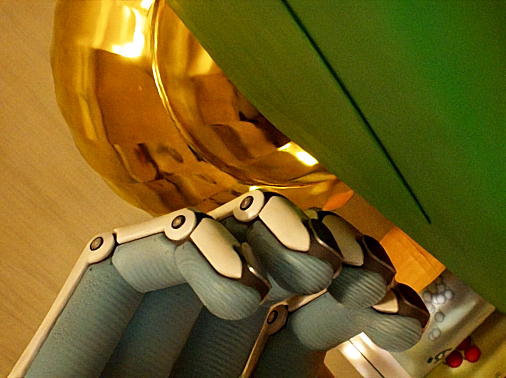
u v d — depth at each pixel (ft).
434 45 0.202
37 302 1.416
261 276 0.405
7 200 1.296
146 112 0.709
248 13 0.320
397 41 0.204
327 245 0.427
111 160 0.761
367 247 0.468
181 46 0.654
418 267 0.993
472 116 0.221
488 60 0.212
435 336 1.199
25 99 1.230
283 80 0.377
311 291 0.435
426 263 0.994
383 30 0.203
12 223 1.320
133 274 0.461
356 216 1.685
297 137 0.521
